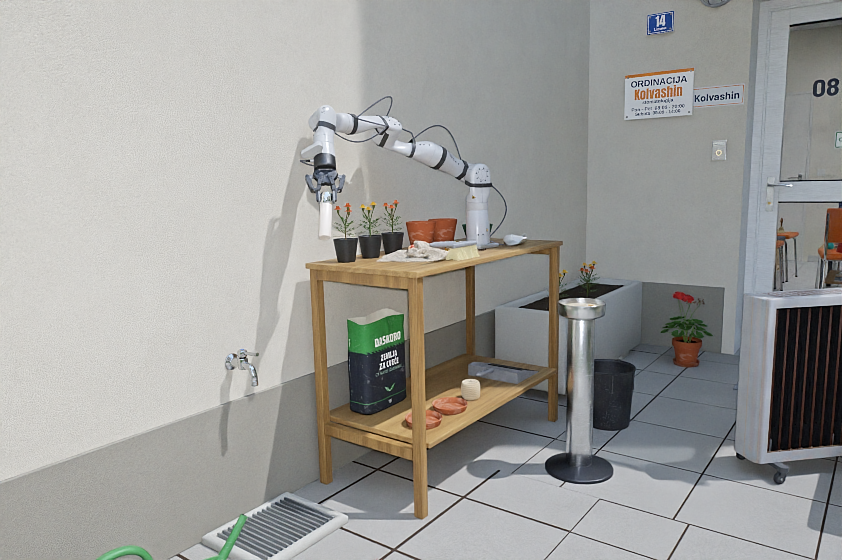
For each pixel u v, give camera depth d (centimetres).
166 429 191.0
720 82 382.7
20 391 159.1
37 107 157.4
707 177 394.3
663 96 401.3
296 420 233.7
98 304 173.2
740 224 386.9
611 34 416.7
